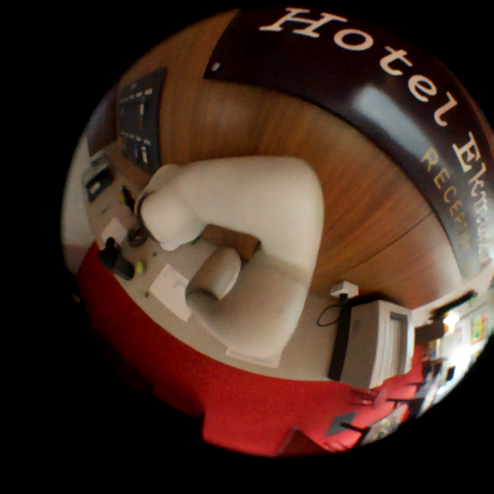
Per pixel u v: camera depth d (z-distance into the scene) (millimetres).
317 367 386
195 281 216
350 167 208
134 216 407
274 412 478
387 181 199
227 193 96
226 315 93
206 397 395
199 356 687
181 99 151
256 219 96
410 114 89
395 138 125
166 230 102
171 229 104
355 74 81
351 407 557
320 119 166
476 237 120
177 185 107
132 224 385
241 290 109
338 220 296
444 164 104
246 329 84
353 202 254
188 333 305
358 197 243
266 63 92
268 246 129
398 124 109
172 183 105
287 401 618
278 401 601
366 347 330
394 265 342
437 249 242
